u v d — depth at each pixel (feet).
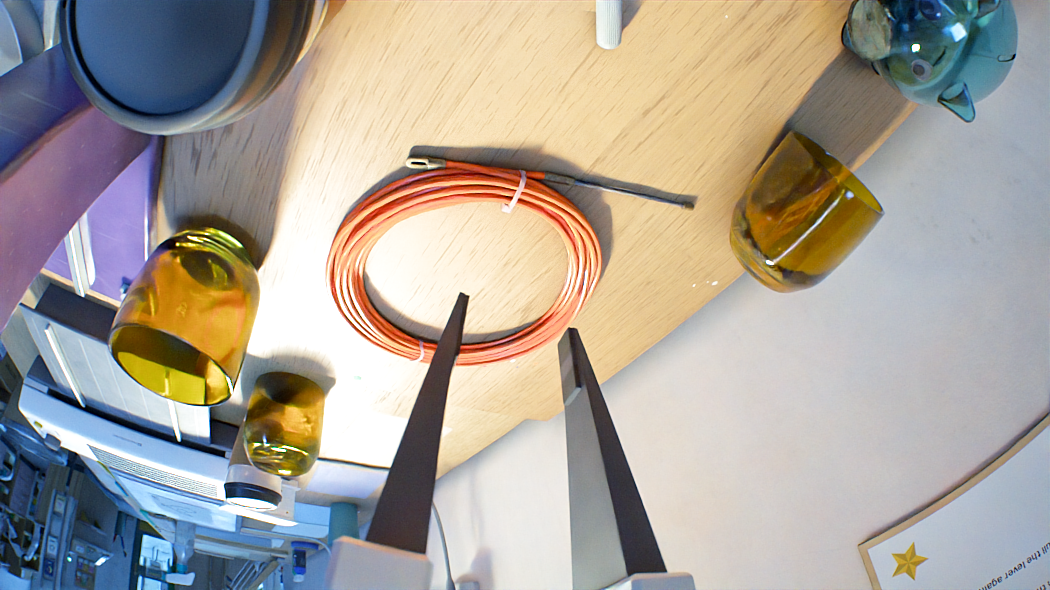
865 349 0.730
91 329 0.662
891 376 0.658
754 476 0.850
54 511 4.419
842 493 0.658
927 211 0.659
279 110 0.503
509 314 0.962
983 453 0.423
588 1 0.481
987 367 0.469
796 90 0.624
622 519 0.279
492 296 0.905
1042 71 0.345
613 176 0.724
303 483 1.831
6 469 5.651
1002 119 0.478
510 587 1.353
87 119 0.236
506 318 0.971
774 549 0.726
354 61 0.484
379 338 0.887
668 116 0.644
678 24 0.519
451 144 0.620
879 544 0.529
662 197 0.780
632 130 0.657
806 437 0.782
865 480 0.626
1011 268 0.456
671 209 0.808
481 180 0.644
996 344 0.462
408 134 0.590
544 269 0.872
